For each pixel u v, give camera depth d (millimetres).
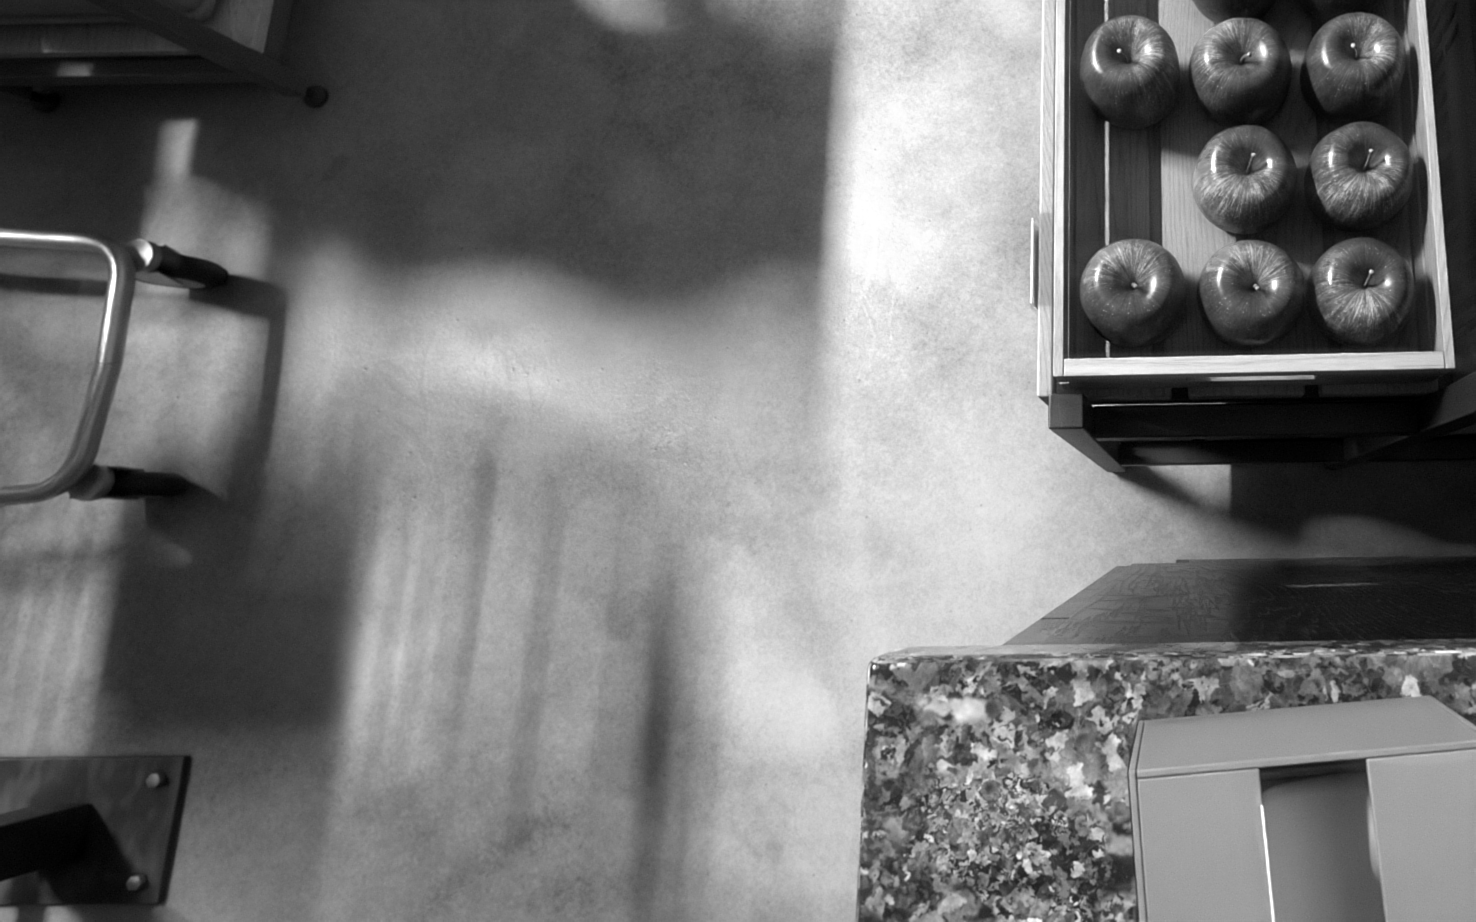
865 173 1281
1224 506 1183
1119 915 276
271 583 1173
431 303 1248
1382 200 648
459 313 1245
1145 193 715
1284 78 676
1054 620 462
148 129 1304
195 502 1195
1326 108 690
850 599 1163
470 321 1242
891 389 1218
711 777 1122
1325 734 248
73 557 1182
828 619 1159
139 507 1195
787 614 1160
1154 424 718
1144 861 224
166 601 1170
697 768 1124
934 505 1187
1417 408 720
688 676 1146
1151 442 1050
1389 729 248
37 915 1096
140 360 1235
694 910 1091
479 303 1247
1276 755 231
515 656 1153
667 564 1174
